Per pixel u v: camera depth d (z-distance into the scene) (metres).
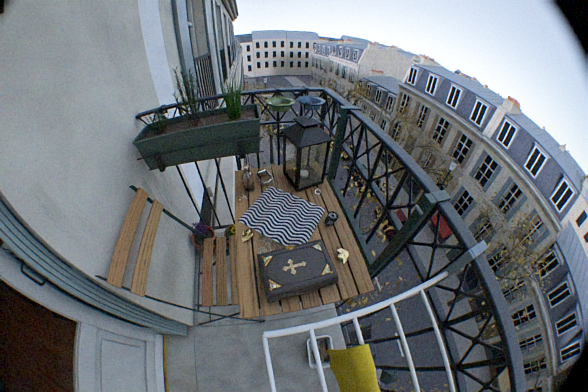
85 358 0.294
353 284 0.450
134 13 0.445
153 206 0.658
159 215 0.672
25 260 0.147
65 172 0.295
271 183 0.718
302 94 0.756
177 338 0.876
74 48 0.221
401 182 0.404
